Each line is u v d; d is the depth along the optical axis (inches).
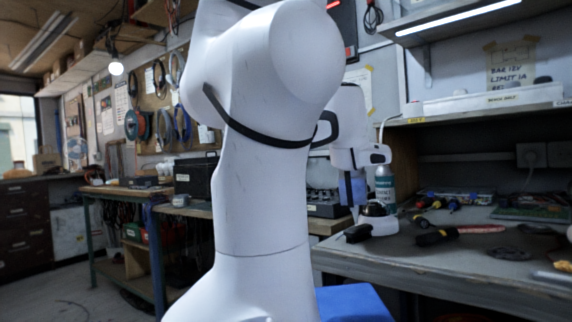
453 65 46.79
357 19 56.64
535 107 29.29
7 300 99.47
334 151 25.65
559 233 26.82
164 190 71.34
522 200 36.60
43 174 121.90
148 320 78.12
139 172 102.34
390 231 30.39
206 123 15.68
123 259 100.24
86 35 121.94
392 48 52.88
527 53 40.84
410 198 46.78
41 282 109.74
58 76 140.64
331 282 28.84
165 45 98.59
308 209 40.69
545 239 25.56
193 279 82.82
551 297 17.50
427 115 36.04
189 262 89.40
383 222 30.44
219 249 13.16
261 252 12.33
